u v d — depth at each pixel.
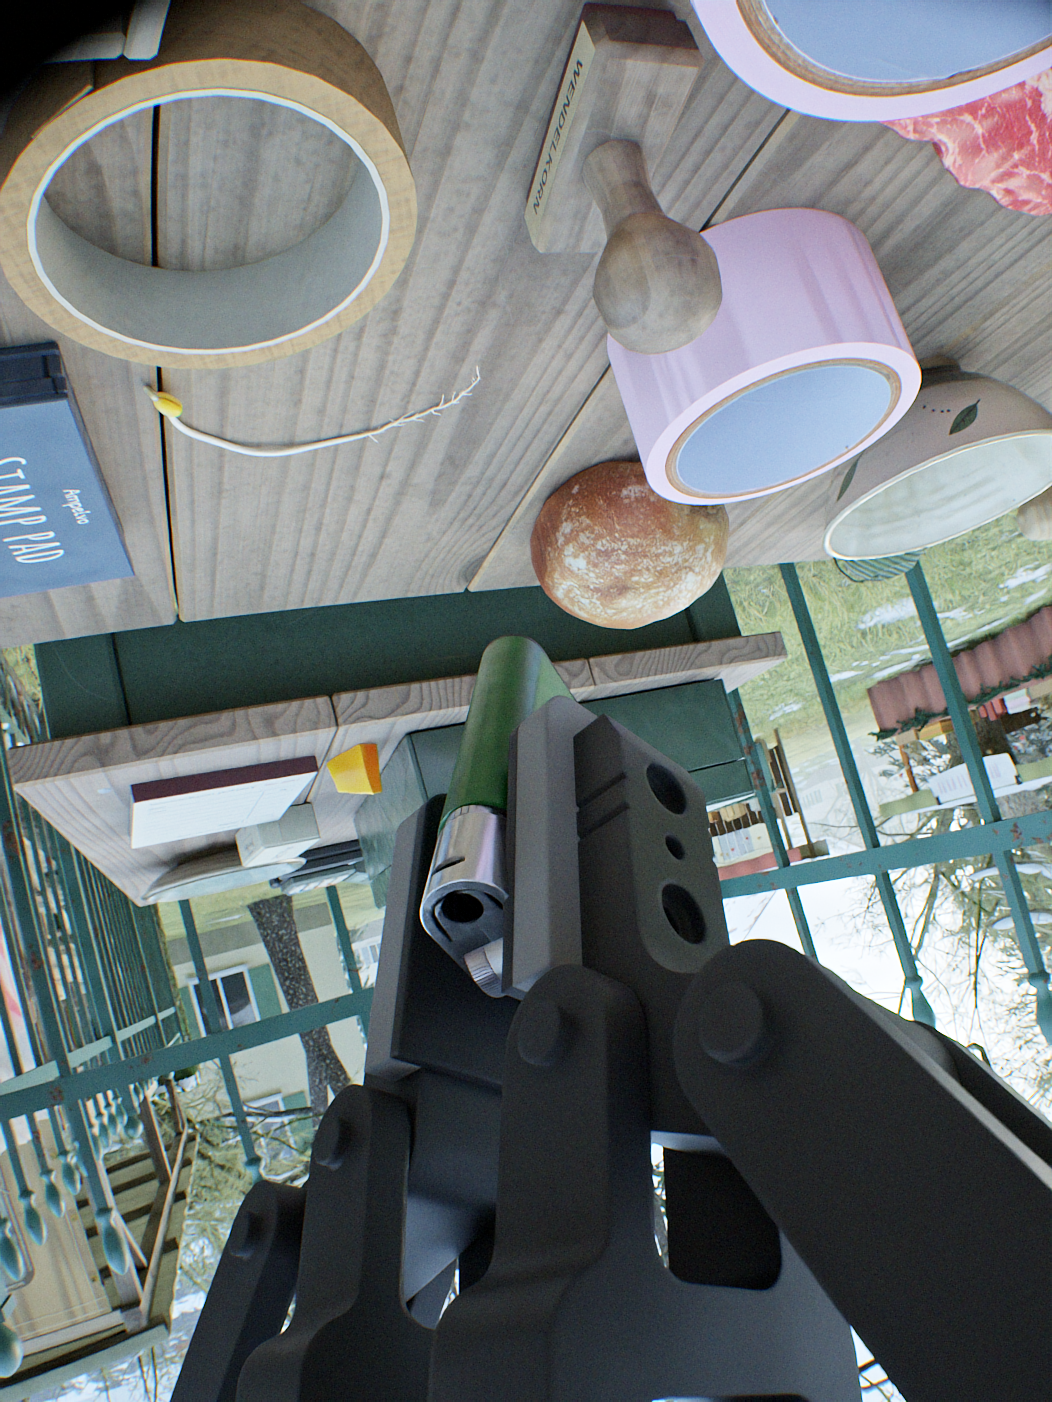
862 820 1.059
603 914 0.075
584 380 0.300
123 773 0.416
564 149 0.175
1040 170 0.222
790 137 0.206
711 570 0.400
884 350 0.240
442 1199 0.083
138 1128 2.407
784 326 0.231
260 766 0.481
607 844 0.079
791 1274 0.063
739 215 0.233
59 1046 0.969
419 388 0.277
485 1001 0.095
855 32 0.138
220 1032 1.053
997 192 0.231
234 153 0.166
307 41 0.132
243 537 0.340
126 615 0.374
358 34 0.146
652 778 0.091
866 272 0.242
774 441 0.317
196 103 0.150
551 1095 0.062
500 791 0.092
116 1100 2.257
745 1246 0.066
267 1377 0.064
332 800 0.663
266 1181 0.090
